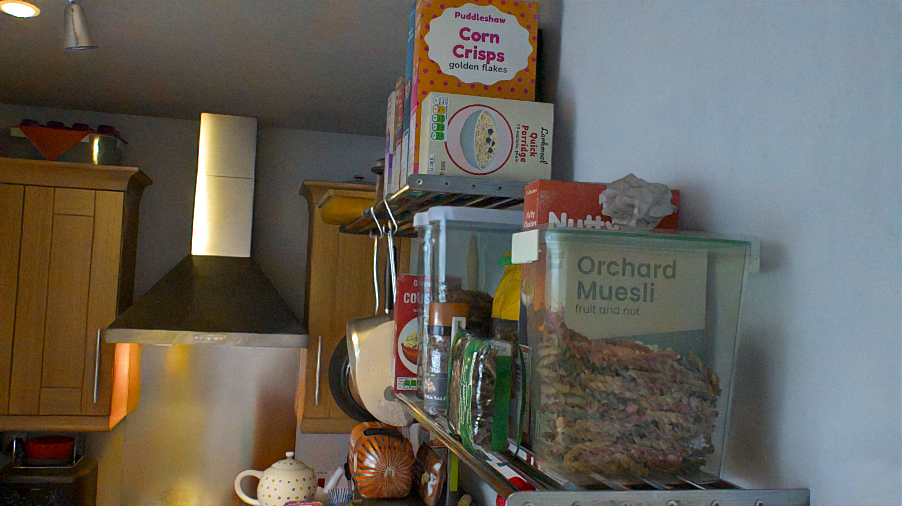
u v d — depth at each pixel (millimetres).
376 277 1684
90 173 2575
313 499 1829
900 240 642
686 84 990
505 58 1394
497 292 1097
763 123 830
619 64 1187
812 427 730
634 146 1122
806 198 757
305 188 2794
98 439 2856
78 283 2565
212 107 2731
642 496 693
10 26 1928
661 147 1044
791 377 763
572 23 1386
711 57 936
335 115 2767
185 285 2635
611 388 731
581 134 1317
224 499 2936
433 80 1370
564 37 1421
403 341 1322
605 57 1239
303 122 2913
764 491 718
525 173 1307
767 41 831
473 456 833
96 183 2587
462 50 1381
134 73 2321
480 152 1291
